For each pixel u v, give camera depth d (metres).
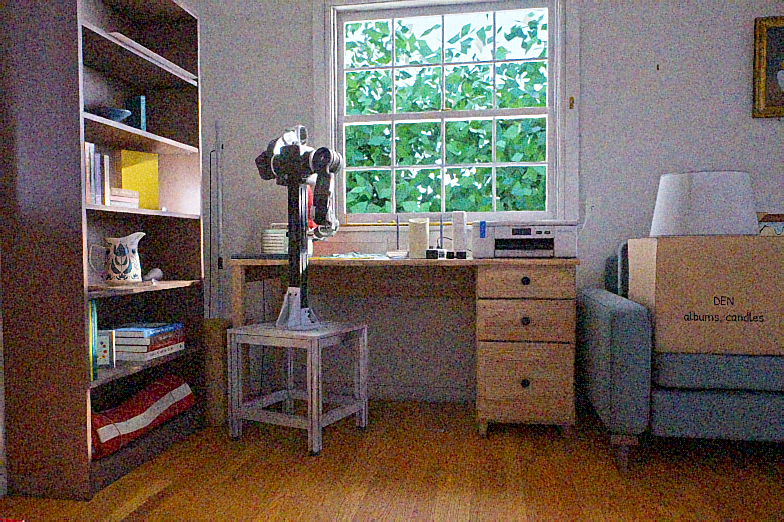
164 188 2.697
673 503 1.903
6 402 1.977
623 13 2.935
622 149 2.959
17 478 1.980
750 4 2.837
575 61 2.965
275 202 3.277
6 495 1.990
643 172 2.946
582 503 1.906
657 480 2.089
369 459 2.309
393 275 3.114
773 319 2.098
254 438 2.569
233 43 3.285
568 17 2.963
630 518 1.800
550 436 2.575
